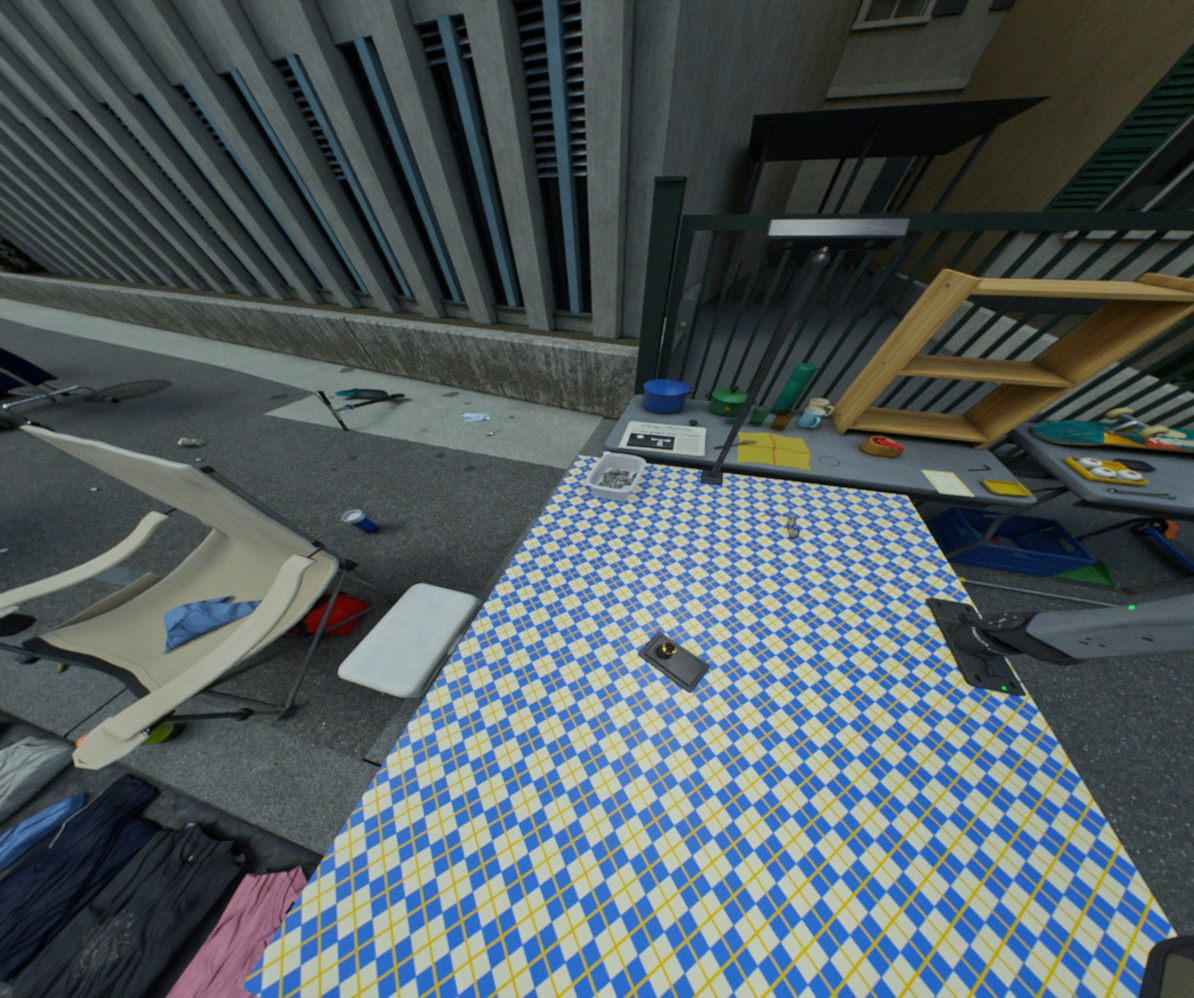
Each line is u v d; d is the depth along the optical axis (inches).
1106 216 44.75
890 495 32.89
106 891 31.76
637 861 14.45
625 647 21.58
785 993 11.99
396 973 12.36
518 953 12.68
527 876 14.15
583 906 13.53
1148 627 13.10
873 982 12.15
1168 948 7.45
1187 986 6.74
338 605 46.38
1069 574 60.83
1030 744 17.51
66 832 35.83
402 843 14.92
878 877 14.06
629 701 19.19
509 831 15.19
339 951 12.74
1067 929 13.01
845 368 70.99
